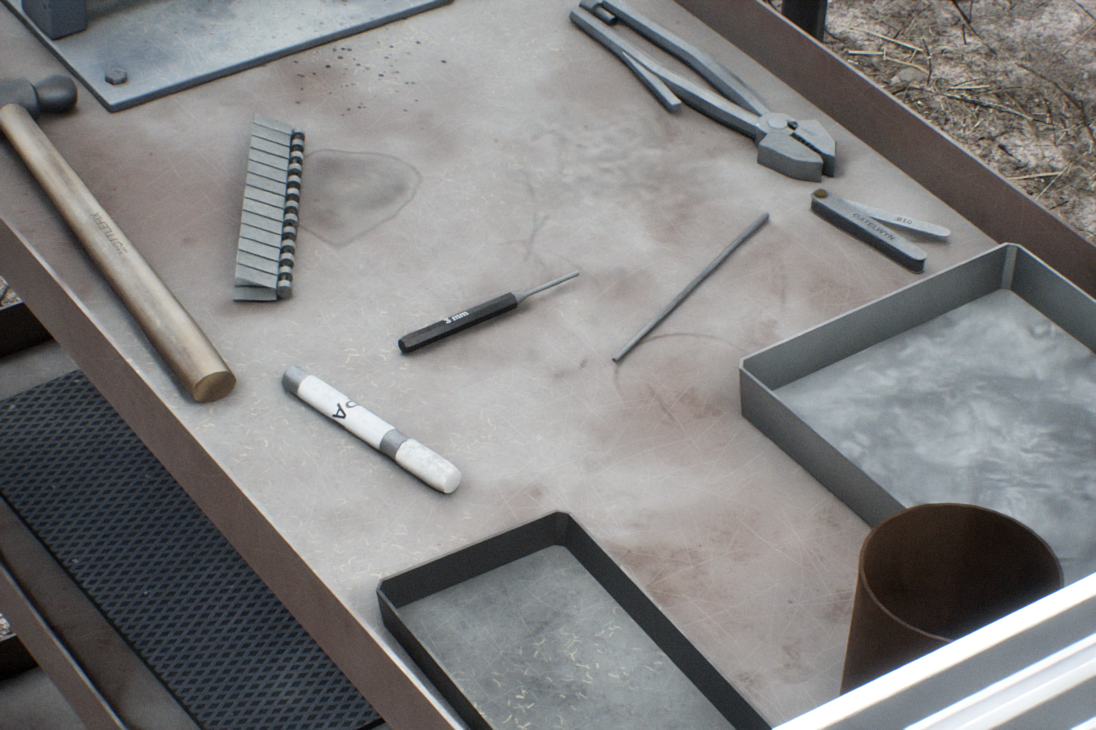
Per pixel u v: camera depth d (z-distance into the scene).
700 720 1.361
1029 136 3.273
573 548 1.450
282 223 1.678
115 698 1.830
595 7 1.878
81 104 1.778
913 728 0.732
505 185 1.724
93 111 1.772
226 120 1.770
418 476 1.493
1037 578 1.329
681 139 1.774
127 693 1.834
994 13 3.496
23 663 2.312
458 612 1.415
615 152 1.759
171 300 1.582
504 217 1.697
